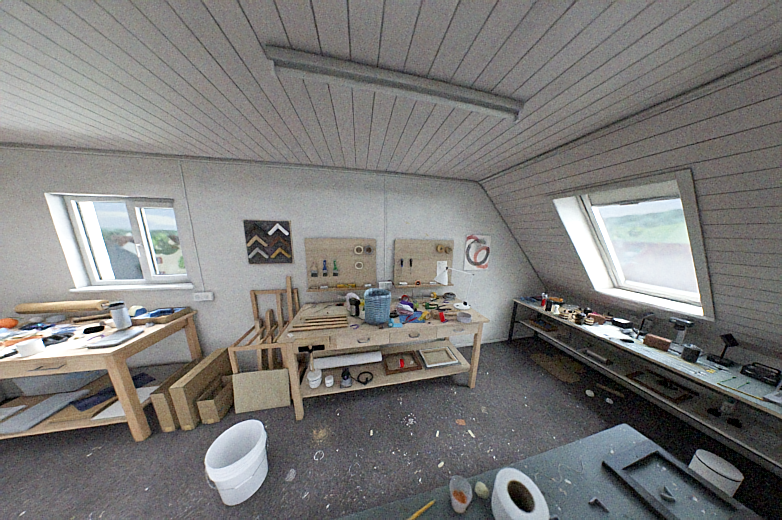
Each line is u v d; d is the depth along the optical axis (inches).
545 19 22.24
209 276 75.47
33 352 46.04
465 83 32.87
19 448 51.97
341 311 78.70
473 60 28.29
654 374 68.10
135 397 54.51
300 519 41.77
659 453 29.73
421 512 23.68
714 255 45.09
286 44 26.19
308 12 22.19
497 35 24.42
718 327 56.23
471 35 24.57
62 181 59.28
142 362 75.95
